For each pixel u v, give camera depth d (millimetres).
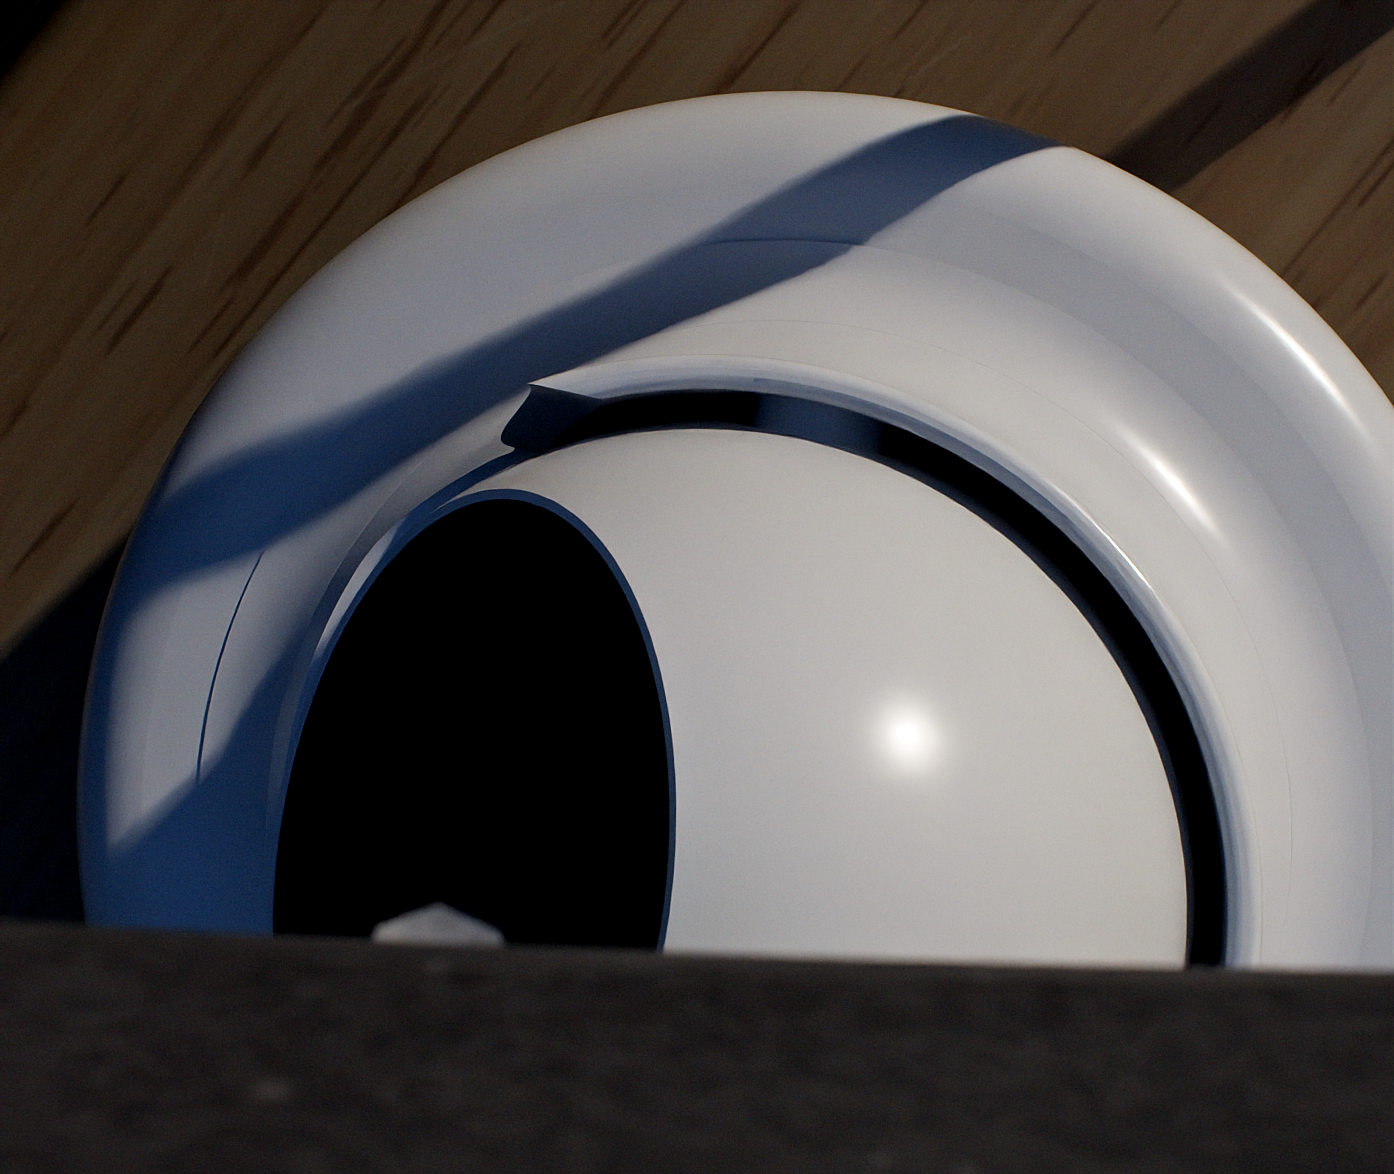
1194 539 197
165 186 239
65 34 241
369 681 169
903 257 202
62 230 241
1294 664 198
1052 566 162
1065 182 202
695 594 147
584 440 165
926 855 142
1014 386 198
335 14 237
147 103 240
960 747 145
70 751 241
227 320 239
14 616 241
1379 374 226
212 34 239
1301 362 199
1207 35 228
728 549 149
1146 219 201
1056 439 196
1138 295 200
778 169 203
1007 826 145
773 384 160
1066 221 201
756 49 233
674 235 204
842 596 148
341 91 237
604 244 205
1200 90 228
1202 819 163
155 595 210
